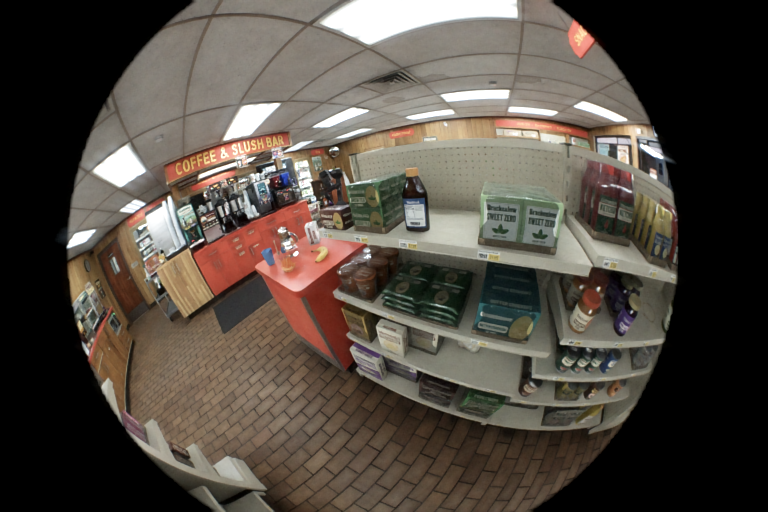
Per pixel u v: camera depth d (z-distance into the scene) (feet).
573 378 0.907
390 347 2.593
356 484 1.425
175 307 6.453
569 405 0.899
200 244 8.051
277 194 10.371
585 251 0.879
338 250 3.563
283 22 1.264
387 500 1.035
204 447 1.263
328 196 3.741
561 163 1.175
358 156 2.712
